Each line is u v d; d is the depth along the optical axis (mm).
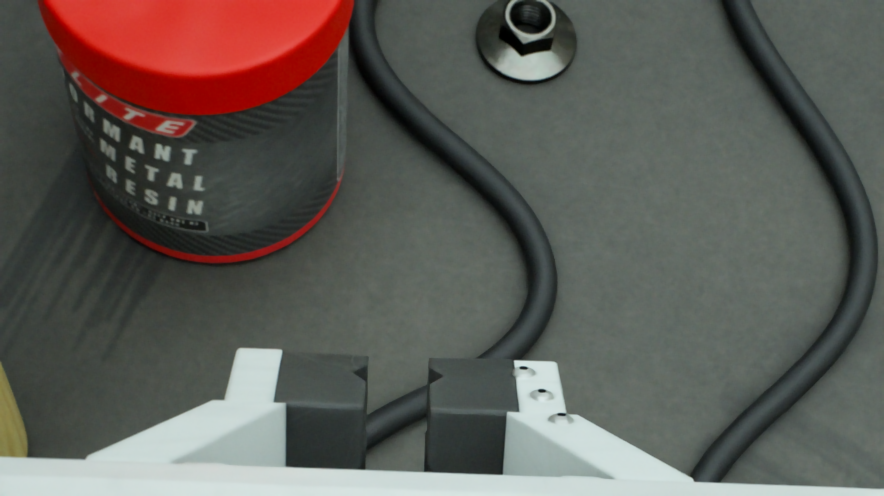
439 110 499
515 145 498
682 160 504
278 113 411
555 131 502
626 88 510
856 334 492
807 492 147
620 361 479
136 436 163
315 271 476
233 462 168
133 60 382
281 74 394
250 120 407
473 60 506
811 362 478
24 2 492
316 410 176
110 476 138
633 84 511
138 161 424
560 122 503
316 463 179
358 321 472
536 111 503
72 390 454
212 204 439
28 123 479
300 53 392
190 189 432
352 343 469
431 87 501
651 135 506
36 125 479
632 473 164
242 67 385
